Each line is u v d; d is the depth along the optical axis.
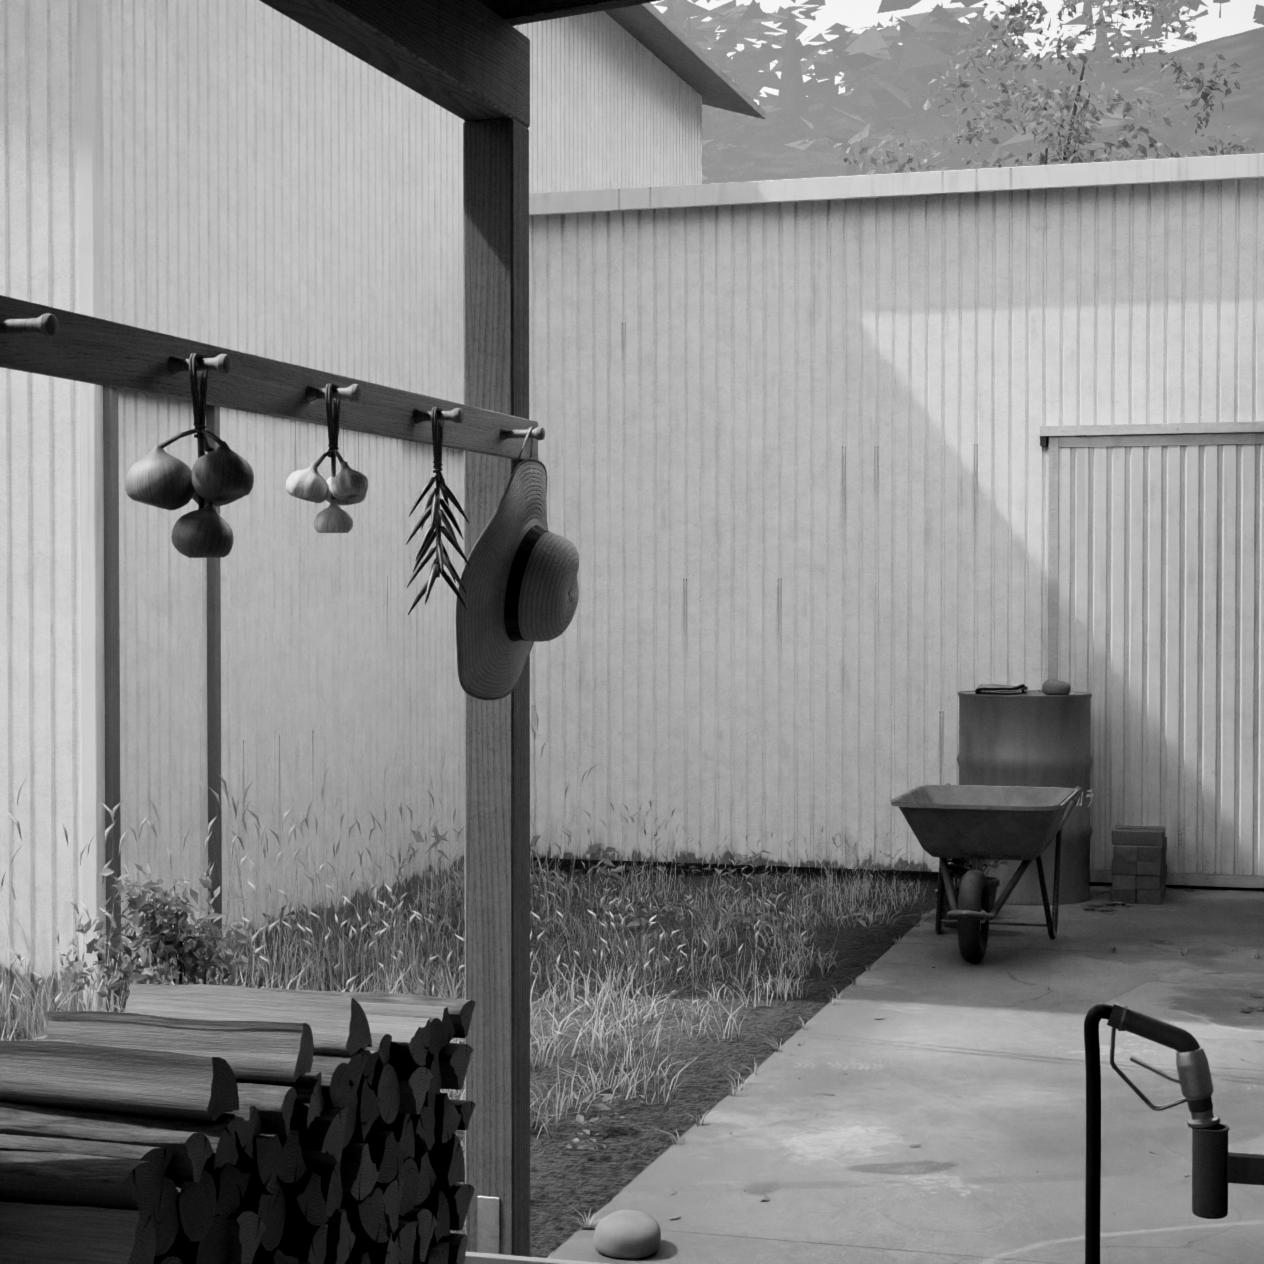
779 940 8.313
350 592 9.020
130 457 7.354
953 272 10.072
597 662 10.591
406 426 3.230
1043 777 9.255
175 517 7.656
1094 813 9.890
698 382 10.421
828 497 10.269
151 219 7.481
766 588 10.349
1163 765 9.808
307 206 8.688
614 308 10.531
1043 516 9.991
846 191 10.072
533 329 10.661
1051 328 9.952
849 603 10.239
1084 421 9.919
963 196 10.052
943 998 7.116
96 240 7.123
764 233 10.329
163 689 7.581
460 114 3.696
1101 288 9.886
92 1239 2.108
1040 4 18.893
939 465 10.108
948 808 7.771
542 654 10.669
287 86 8.499
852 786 10.252
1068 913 9.024
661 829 10.517
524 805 3.799
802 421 10.284
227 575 7.980
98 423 7.142
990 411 10.037
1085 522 9.875
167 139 7.594
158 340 2.514
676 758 10.489
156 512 7.527
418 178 9.795
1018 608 10.019
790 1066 6.084
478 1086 3.772
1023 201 9.976
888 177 10.016
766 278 10.321
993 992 7.223
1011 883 7.918
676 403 10.454
